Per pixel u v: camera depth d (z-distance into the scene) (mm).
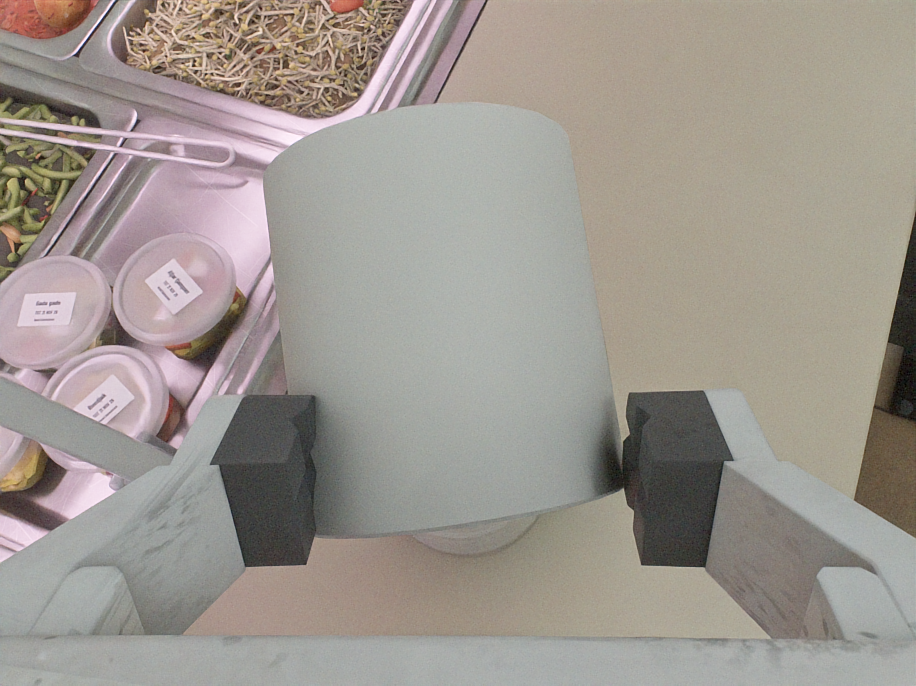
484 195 102
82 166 604
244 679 55
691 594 352
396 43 609
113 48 639
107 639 60
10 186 580
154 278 507
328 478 103
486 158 103
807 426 378
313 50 618
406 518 96
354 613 361
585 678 54
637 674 54
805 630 74
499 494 96
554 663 56
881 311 399
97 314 499
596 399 107
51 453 462
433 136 102
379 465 98
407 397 98
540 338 102
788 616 84
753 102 459
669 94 467
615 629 348
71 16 671
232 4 636
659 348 401
